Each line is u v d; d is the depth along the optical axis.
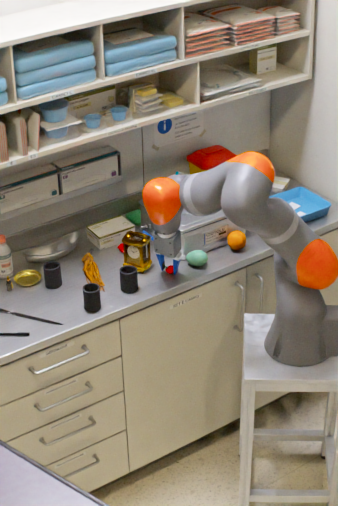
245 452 3.148
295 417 3.834
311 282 2.848
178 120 3.550
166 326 3.189
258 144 3.863
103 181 3.358
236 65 3.584
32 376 2.922
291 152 3.789
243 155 2.656
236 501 3.421
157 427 3.398
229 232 3.331
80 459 3.225
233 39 3.225
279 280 2.980
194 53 3.132
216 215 3.279
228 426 3.800
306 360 3.011
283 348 3.023
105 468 3.326
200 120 3.616
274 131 3.840
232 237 3.280
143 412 3.314
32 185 3.190
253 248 3.324
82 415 3.134
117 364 3.127
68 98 3.085
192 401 3.452
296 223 2.748
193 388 3.422
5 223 3.281
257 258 3.301
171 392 3.357
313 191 3.702
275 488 3.473
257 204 2.588
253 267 3.327
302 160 3.744
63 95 2.875
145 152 3.523
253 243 3.355
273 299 3.475
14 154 2.905
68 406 3.075
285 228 2.716
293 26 3.354
